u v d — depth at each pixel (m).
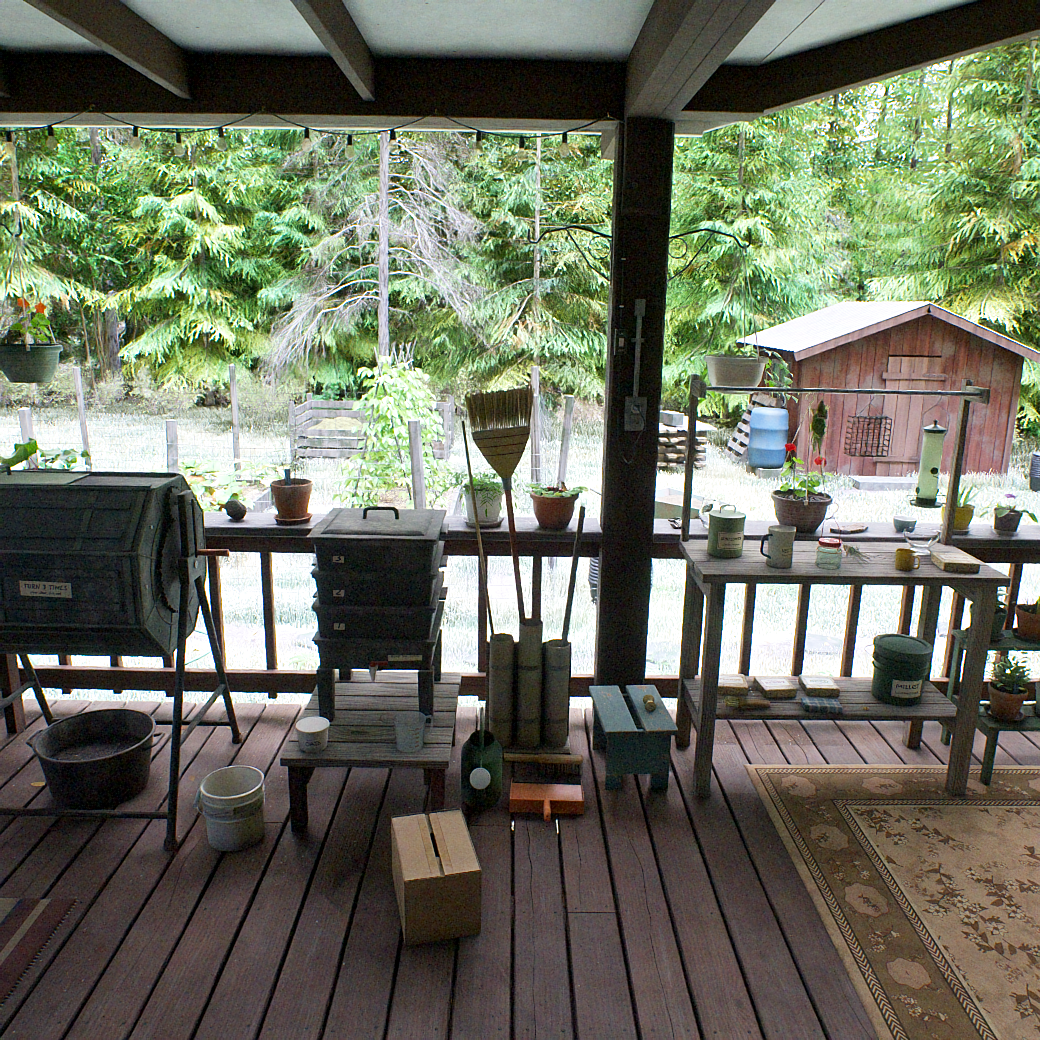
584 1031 1.975
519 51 2.765
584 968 2.167
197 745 3.221
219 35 2.633
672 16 2.004
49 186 20.763
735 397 17.739
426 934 2.240
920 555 3.000
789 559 2.818
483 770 2.606
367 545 2.703
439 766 2.634
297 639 6.527
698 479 13.088
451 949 2.223
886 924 2.326
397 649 2.795
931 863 2.588
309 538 2.694
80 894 2.394
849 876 2.524
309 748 2.652
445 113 2.887
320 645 2.781
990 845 2.679
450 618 6.744
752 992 2.098
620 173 2.930
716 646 2.819
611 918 2.349
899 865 2.577
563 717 3.196
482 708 2.922
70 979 2.088
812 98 2.945
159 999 2.037
